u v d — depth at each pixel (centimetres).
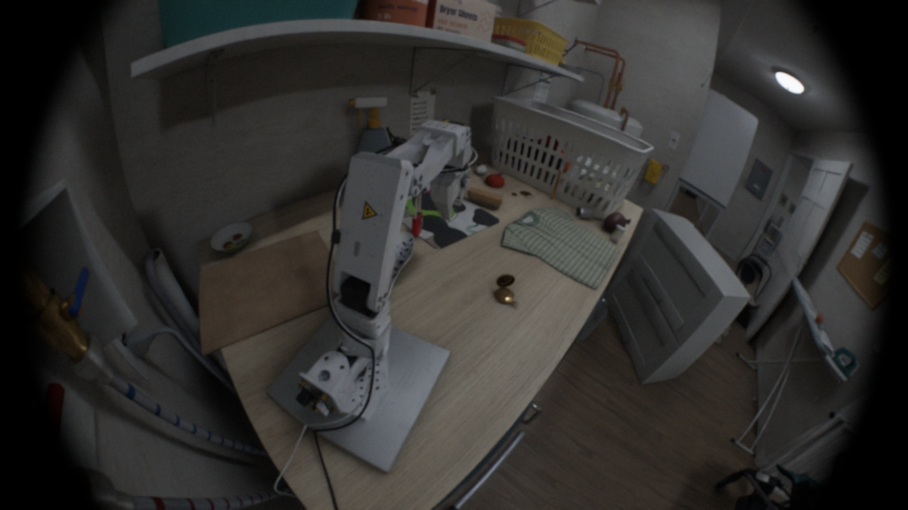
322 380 24.5
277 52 40.8
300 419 26.2
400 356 35.5
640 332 144.7
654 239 142.1
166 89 25.3
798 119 106.5
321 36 31.4
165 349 28.5
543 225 70.1
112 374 7.8
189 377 33.7
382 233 23.1
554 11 95.1
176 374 28.4
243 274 42.9
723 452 85.7
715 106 151.3
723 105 144.3
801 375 68.1
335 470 23.6
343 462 24.6
